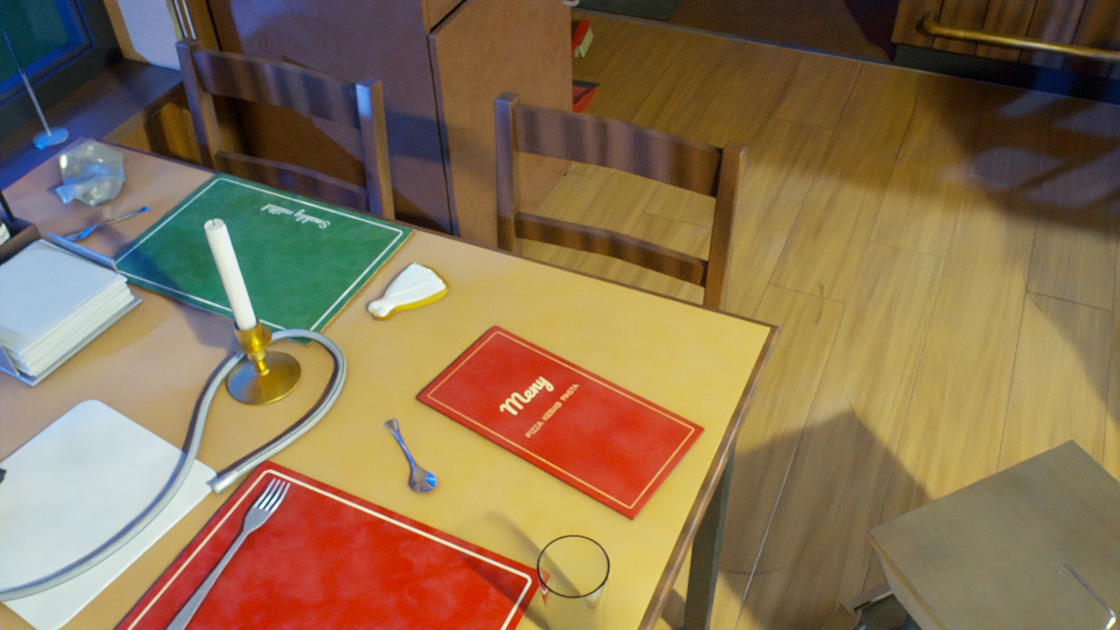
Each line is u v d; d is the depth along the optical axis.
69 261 1.351
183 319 1.335
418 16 1.890
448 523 1.083
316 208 1.498
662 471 1.119
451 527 1.079
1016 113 2.984
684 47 3.339
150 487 1.128
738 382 1.220
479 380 1.230
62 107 2.017
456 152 2.113
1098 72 2.922
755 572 1.875
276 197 1.522
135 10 2.051
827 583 1.853
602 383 1.219
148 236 1.461
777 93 3.109
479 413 1.190
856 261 2.515
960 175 2.766
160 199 1.536
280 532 1.075
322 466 1.146
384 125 1.588
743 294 2.439
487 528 1.077
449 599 1.010
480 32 2.072
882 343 2.302
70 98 2.042
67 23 2.077
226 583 1.032
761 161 2.845
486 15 2.077
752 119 3.006
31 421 1.210
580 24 3.353
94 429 1.194
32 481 1.139
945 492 1.993
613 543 1.058
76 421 1.204
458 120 2.083
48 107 2.014
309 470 1.142
